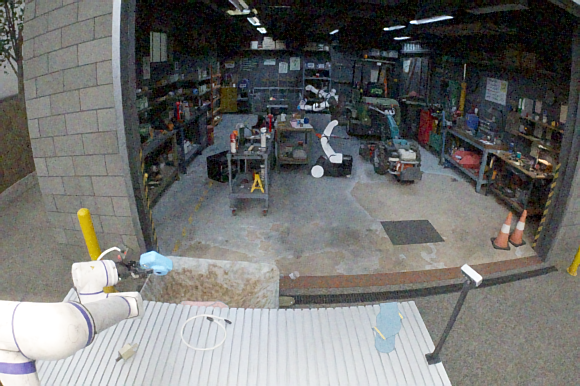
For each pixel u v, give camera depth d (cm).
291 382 103.2
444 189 488.4
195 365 107.1
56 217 256.1
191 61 708.1
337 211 412.0
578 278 242.7
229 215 394.6
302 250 328.1
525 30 371.8
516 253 307.1
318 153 648.6
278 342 124.0
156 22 467.7
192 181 495.6
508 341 190.7
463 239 343.7
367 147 603.5
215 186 479.0
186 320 130.7
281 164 579.5
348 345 121.1
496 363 173.3
